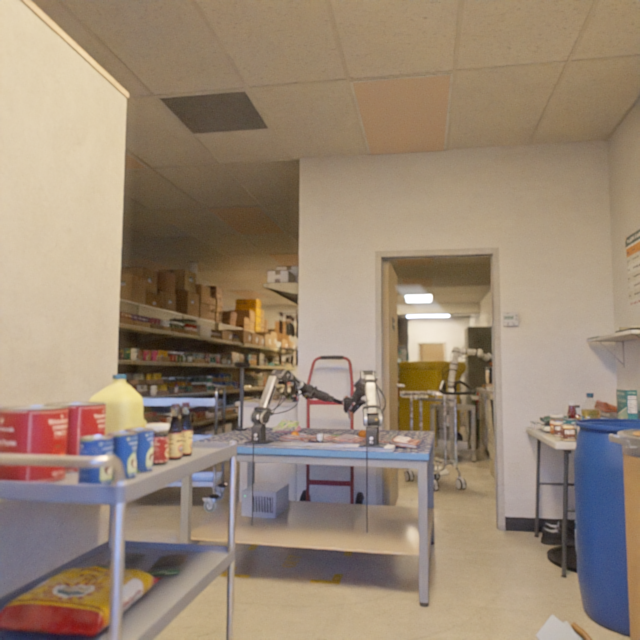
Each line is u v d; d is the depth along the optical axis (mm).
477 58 3211
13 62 1698
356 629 2573
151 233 7327
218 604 2842
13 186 1693
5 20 1667
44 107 1836
